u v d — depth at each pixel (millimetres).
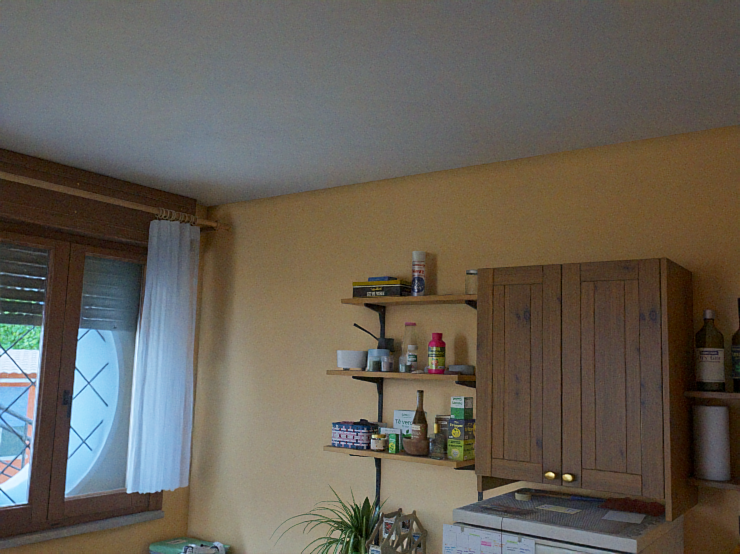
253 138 2687
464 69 2000
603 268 2218
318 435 3267
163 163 3077
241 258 3714
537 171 2779
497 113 2339
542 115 2344
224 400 3661
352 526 2833
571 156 2704
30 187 3007
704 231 2392
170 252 3688
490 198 2888
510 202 2832
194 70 2067
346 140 2675
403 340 3054
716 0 1587
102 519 3315
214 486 3628
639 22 1698
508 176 2852
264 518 3401
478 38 1808
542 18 1694
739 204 2338
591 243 2617
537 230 2749
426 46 1863
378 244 3196
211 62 2008
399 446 2854
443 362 2739
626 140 2570
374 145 2726
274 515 3366
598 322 2209
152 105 2368
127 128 2617
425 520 2886
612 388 2159
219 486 3607
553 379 2270
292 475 3330
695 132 2447
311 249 3431
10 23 1808
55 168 3097
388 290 2946
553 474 2206
